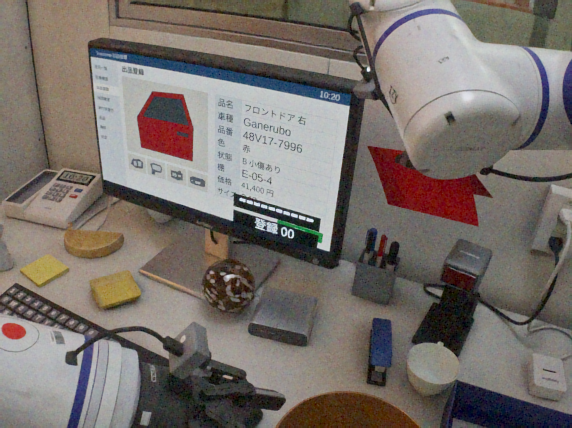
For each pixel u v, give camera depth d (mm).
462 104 361
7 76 1223
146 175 979
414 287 1032
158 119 900
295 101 764
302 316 893
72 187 1207
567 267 901
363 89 648
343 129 751
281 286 1012
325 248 867
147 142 938
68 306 915
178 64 827
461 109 361
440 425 731
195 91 837
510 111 367
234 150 857
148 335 869
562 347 887
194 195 946
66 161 1409
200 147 887
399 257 978
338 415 611
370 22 459
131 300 937
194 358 398
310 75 750
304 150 797
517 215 904
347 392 591
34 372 362
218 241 1038
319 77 743
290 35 956
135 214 1210
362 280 972
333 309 961
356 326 923
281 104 777
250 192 883
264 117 802
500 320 951
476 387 721
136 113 917
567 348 884
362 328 919
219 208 933
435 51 394
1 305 872
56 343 389
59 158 1418
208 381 518
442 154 397
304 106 762
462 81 371
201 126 865
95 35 1152
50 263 1008
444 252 1009
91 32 1153
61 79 1270
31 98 1321
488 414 735
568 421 676
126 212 1215
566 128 405
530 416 702
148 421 405
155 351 838
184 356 400
